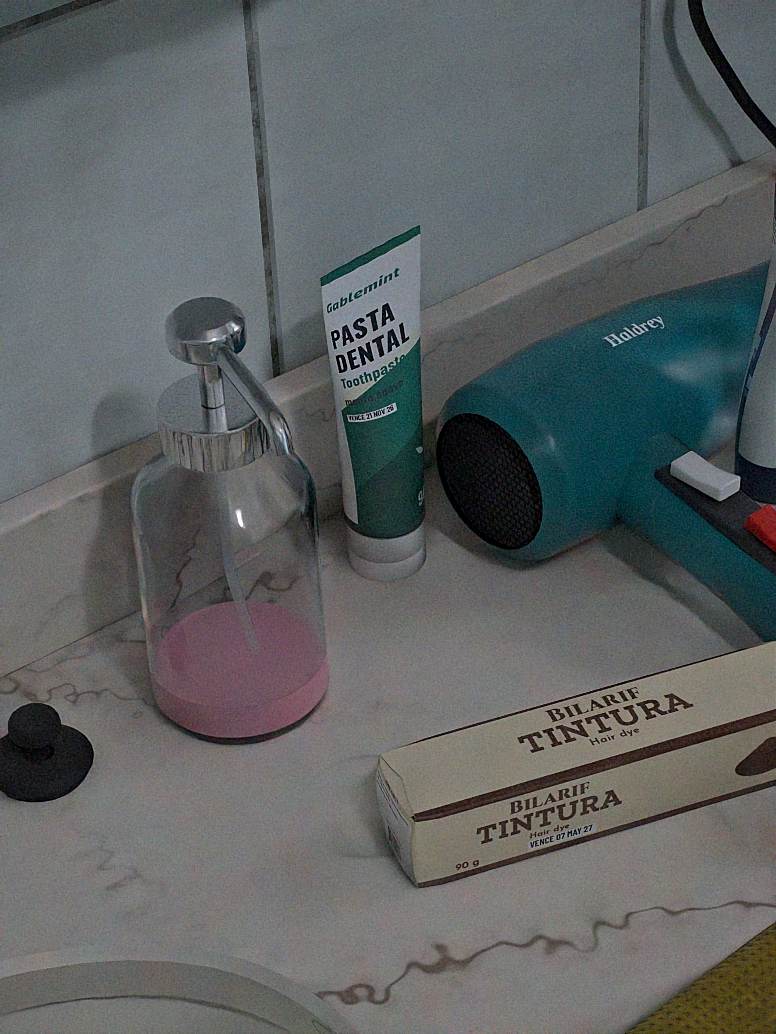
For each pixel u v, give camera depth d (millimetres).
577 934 942
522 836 963
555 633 1072
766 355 1059
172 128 1009
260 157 1047
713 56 1138
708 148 1207
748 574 1035
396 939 944
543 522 1065
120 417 1063
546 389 1065
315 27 1029
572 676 1051
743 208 1212
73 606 1069
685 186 1209
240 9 1002
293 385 1096
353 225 1092
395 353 1051
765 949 910
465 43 1082
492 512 1091
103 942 949
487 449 1077
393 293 1043
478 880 965
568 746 968
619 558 1109
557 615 1081
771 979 901
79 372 1038
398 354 1053
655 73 1161
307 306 1098
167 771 1018
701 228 1200
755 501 1099
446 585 1099
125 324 1041
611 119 1158
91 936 951
